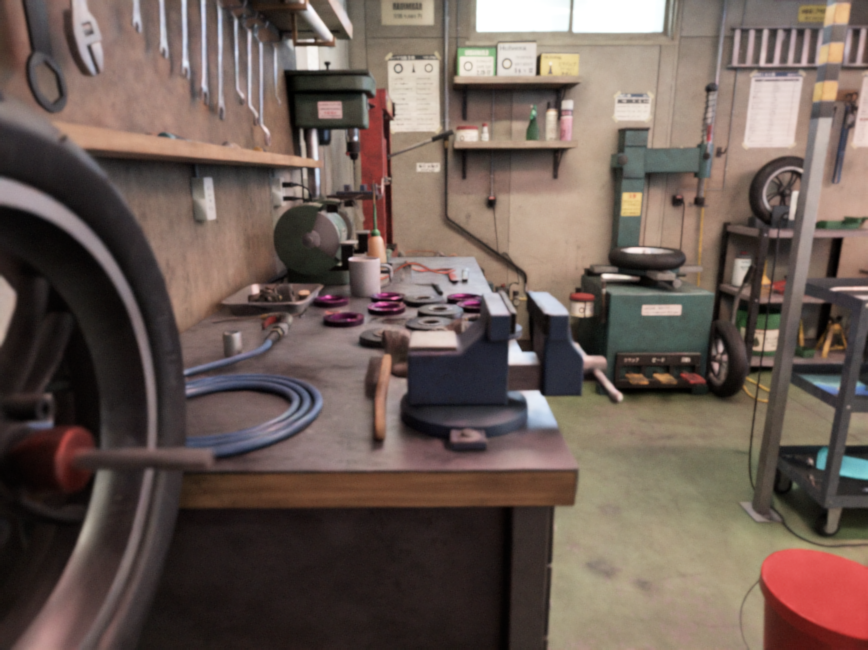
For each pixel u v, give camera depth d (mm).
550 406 2949
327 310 1304
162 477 504
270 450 635
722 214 3583
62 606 414
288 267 1499
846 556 1778
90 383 470
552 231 3606
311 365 923
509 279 3682
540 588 636
